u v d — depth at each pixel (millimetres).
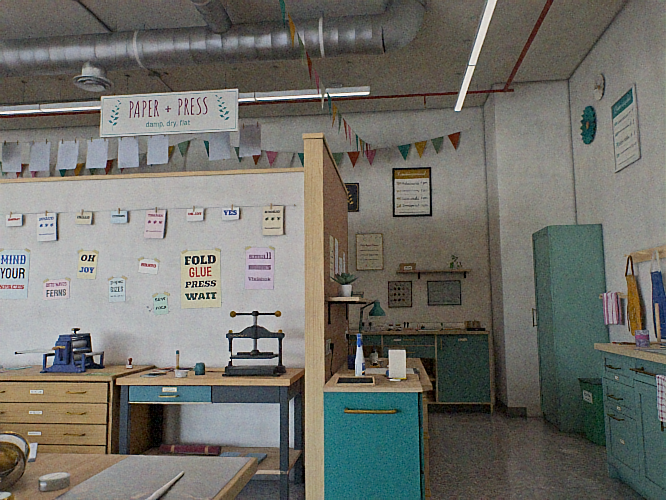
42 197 4118
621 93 4650
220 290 3885
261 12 4591
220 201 3959
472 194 6708
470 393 5937
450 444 4602
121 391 3344
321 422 2971
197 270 3920
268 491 3477
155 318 3919
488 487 3506
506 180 5987
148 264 3965
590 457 4165
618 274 4798
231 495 986
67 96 6351
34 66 4733
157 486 985
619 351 3364
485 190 6696
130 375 3462
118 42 4586
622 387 3428
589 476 3707
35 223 4102
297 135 7038
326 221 3284
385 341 6097
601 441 4507
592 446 4486
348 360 3760
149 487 980
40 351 3557
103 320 3961
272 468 3229
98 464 1134
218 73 5775
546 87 6048
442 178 6770
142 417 3689
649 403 3082
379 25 4349
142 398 3325
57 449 3290
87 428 3283
